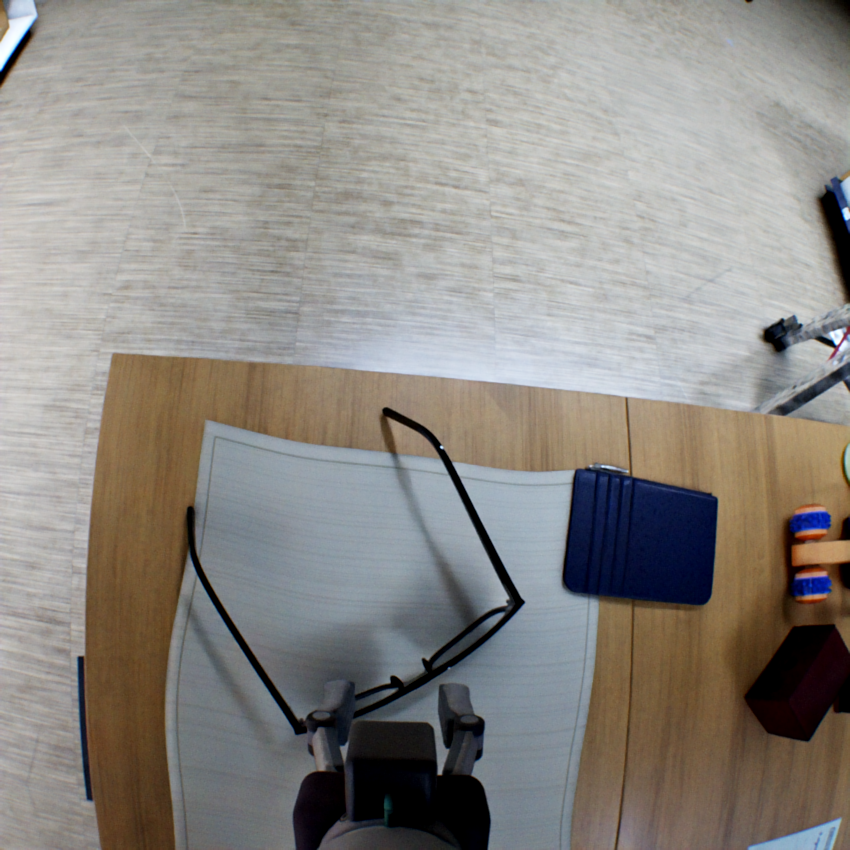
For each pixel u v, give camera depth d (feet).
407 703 1.097
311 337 4.357
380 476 1.196
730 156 5.989
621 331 4.931
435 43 5.433
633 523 1.265
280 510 1.140
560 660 1.176
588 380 4.741
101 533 1.056
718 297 5.305
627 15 6.423
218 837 0.945
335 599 1.117
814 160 6.551
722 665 1.252
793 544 1.376
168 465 1.118
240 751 1.006
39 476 3.688
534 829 1.071
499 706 1.128
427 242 4.751
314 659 1.081
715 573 1.304
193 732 0.996
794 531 1.340
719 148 5.977
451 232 4.822
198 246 4.350
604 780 1.130
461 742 0.646
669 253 5.295
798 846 1.162
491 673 1.141
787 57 7.408
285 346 4.301
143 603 1.043
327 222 4.618
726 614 1.285
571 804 1.097
